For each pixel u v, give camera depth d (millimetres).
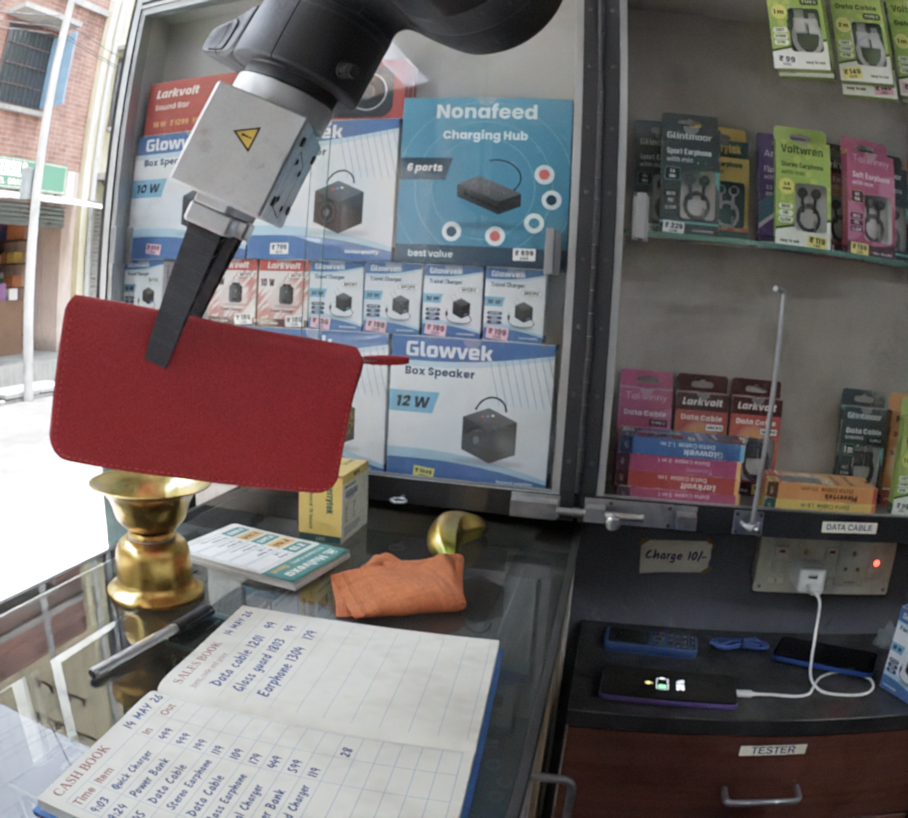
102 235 930
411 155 864
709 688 781
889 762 691
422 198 867
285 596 629
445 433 894
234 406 452
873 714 691
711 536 958
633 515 807
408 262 880
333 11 379
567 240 838
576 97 787
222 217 394
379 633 550
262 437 463
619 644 901
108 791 308
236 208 386
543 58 873
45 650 461
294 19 377
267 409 462
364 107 874
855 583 875
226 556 690
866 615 920
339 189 884
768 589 904
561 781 686
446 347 883
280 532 801
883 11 632
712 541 956
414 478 874
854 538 773
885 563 864
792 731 709
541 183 836
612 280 802
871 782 698
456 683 480
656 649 888
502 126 837
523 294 862
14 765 315
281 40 378
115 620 535
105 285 937
